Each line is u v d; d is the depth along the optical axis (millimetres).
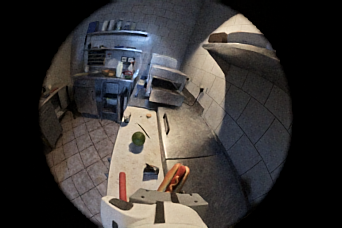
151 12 819
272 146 205
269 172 170
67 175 514
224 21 430
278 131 185
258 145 293
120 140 415
